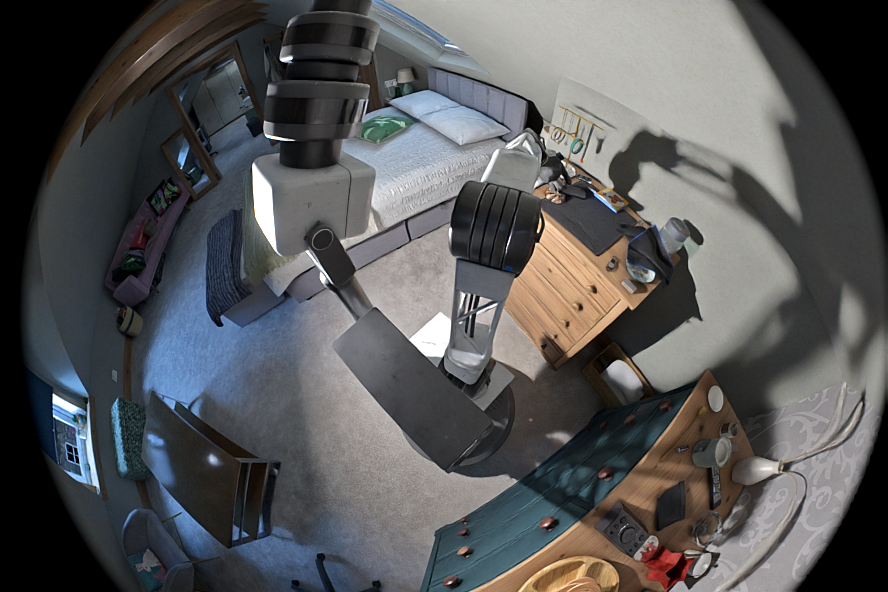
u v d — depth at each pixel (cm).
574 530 50.0
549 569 43.2
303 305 187.2
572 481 83.8
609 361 161.7
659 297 108.7
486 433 51.6
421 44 152.3
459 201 31.8
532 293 134.1
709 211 65.6
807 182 15.3
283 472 132.8
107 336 124.3
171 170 218.2
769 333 56.3
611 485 60.6
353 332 46.7
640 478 54.4
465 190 32.1
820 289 26.4
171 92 125.0
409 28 132.9
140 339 173.0
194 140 217.1
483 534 85.0
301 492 127.9
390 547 115.4
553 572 43.7
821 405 25.9
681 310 99.0
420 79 246.1
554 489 88.0
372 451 142.5
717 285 75.7
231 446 123.0
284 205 22.6
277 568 98.1
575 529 50.1
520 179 36.2
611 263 83.0
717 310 79.7
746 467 42.1
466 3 54.9
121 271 140.3
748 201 47.8
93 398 74.2
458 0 54.1
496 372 87.8
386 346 45.5
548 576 43.3
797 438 32.1
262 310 177.0
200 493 83.3
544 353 156.8
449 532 107.8
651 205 89.0
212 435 124.6
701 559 30.6
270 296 173.2
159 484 106.1
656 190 82.8
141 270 170.7
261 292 164.7
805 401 37.4
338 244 30.4
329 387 159.8
